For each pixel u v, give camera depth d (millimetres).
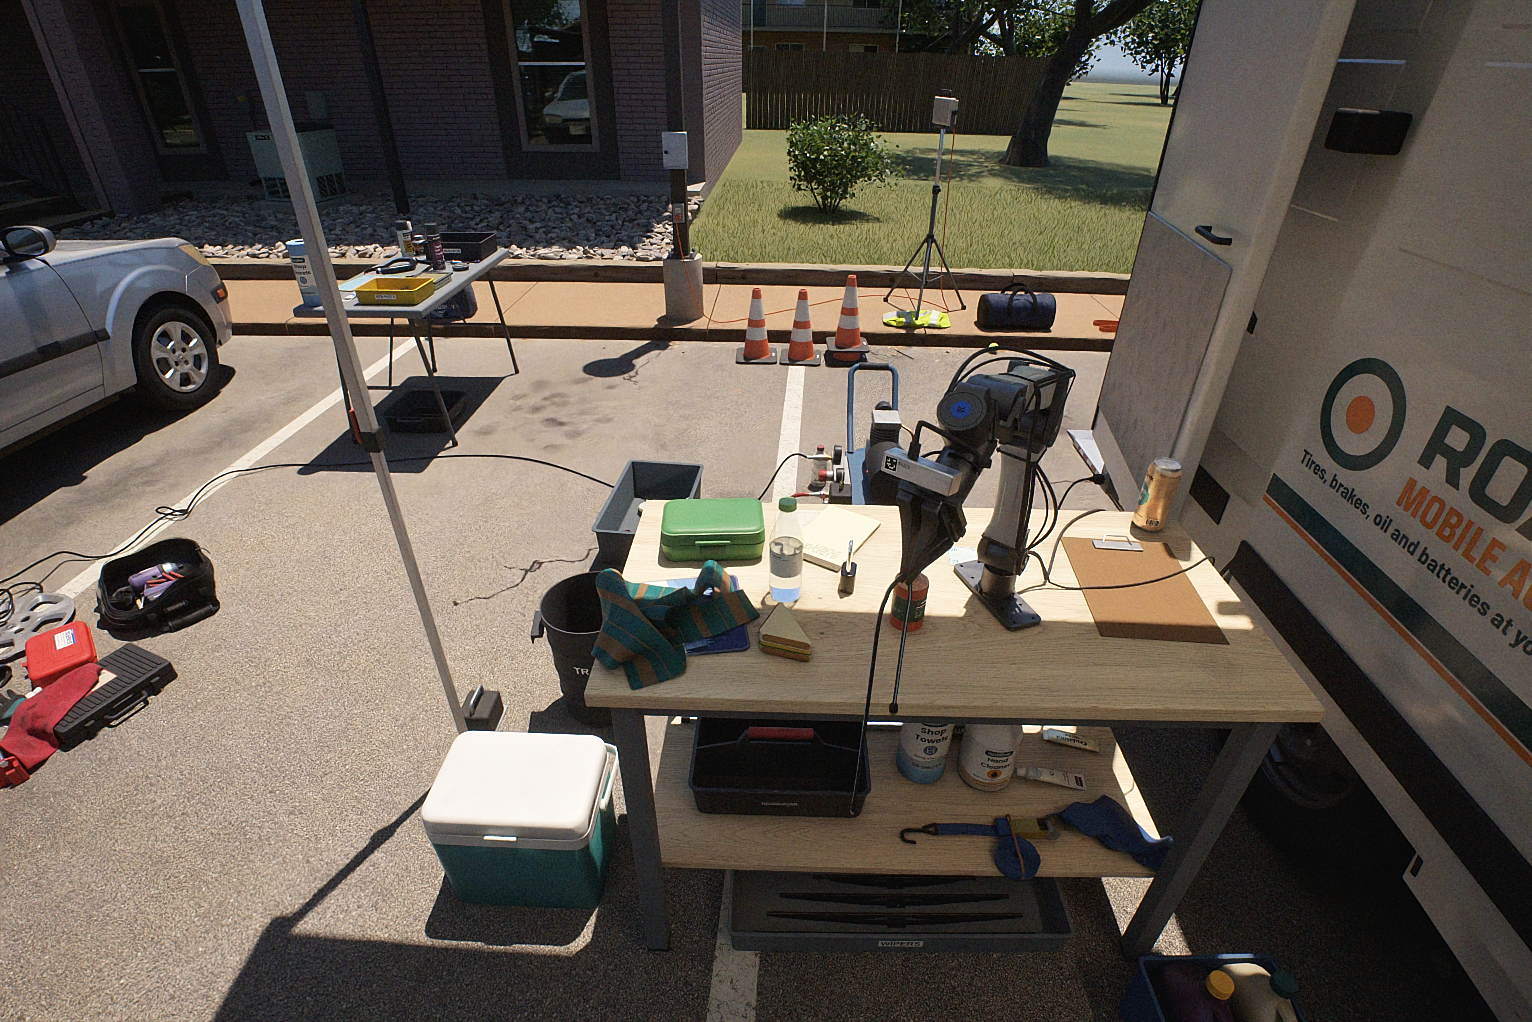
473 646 2489
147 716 2189
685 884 1785
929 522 866
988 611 1352
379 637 2517
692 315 5188
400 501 3277
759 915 1719
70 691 2158
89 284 3415
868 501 2585
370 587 2751
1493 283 1181
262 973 1576
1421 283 1326
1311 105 1379
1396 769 1342
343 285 3571
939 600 1378
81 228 7265
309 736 2145
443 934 1666
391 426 3842
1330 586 1542
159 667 2275
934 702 1160
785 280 6016
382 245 6461
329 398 4236
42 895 1699
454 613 2633
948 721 1236
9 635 2448
